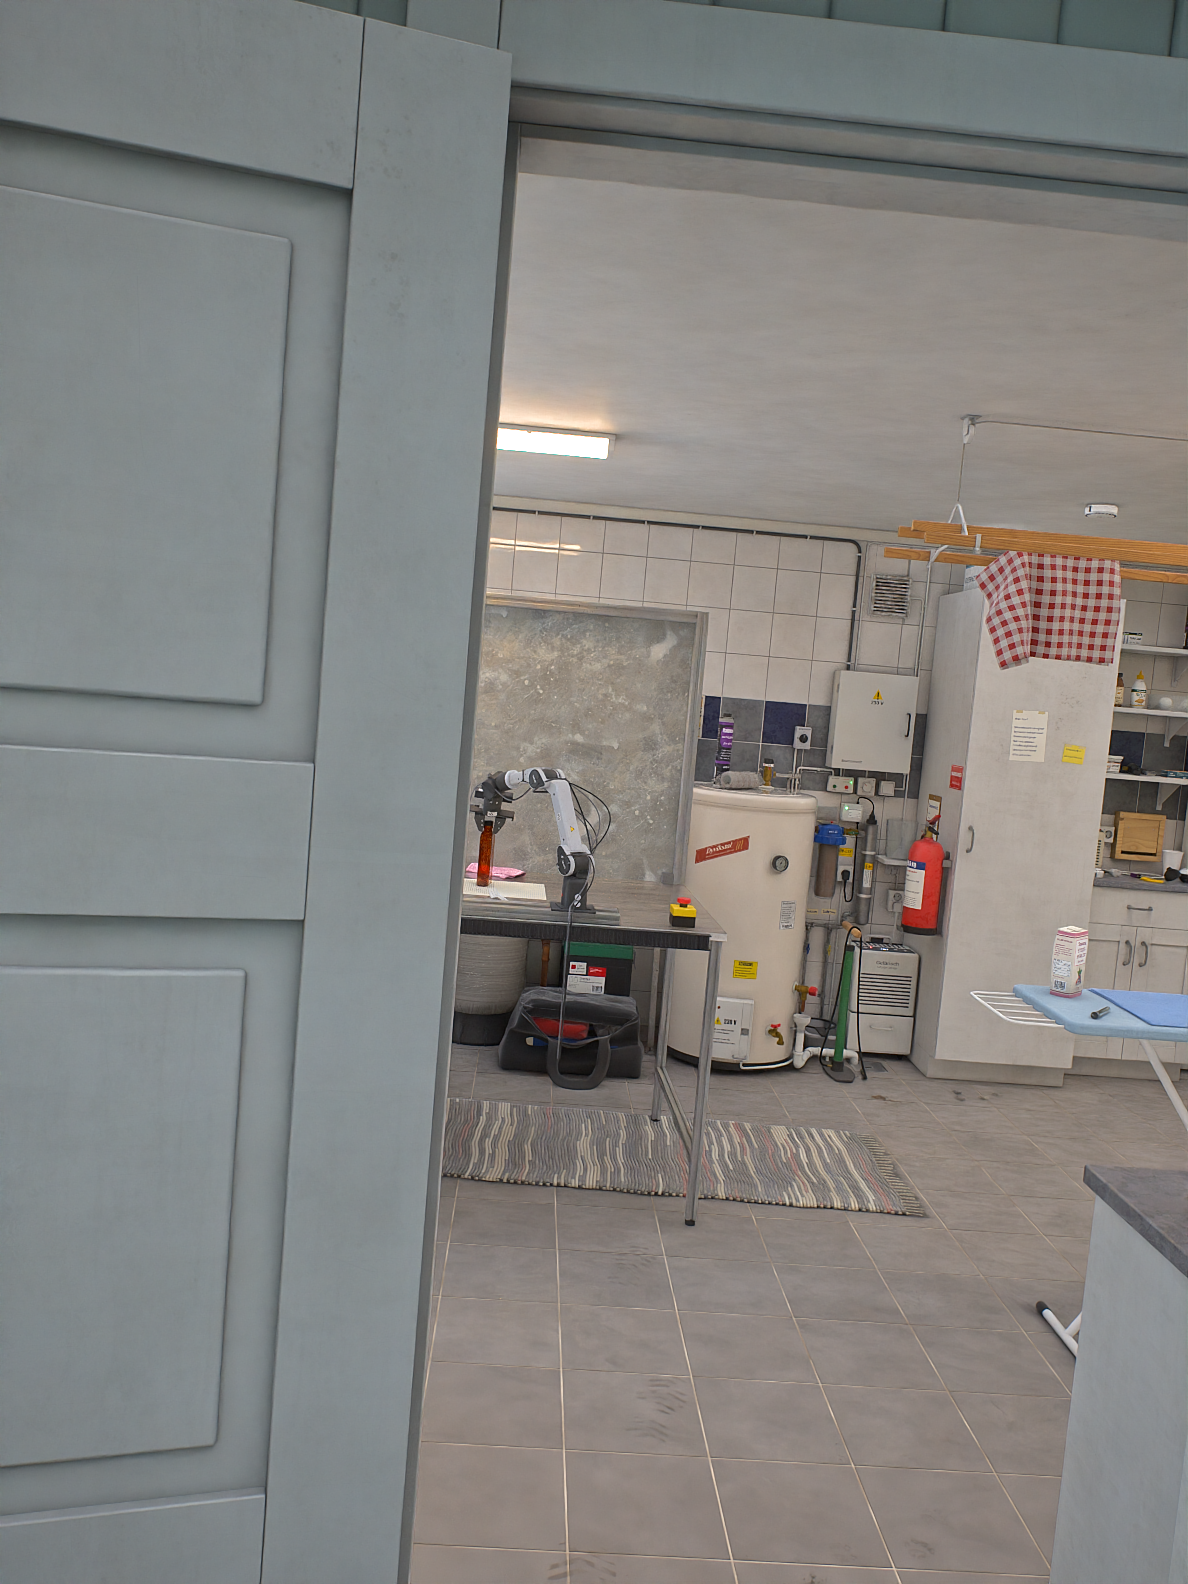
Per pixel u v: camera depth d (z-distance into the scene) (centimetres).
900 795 578.7
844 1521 239.2
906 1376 293.4
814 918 581.9
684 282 247.8
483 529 107.3
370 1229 98.4
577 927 352.1
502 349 106.2
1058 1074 538.8
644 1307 315.7
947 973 525.9
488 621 434.2
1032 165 104.7
